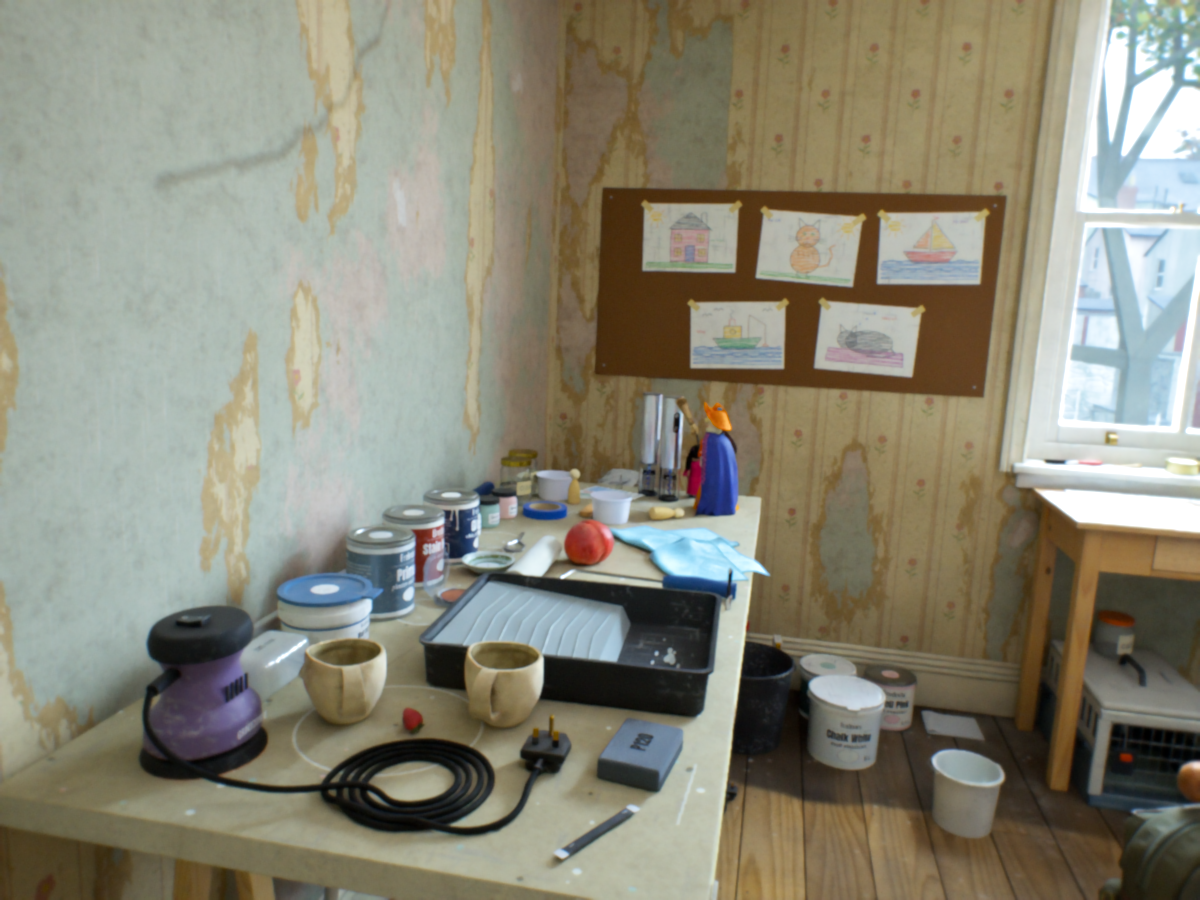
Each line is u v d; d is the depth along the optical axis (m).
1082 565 2.320
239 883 1.143
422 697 1.090
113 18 0.975
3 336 0.868
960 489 2.784
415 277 1.817
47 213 0.908
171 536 1.135
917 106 2.639
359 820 0.826
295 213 1.361
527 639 1.180
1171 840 1.556
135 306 1.041
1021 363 2.671
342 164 1.491
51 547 0.946
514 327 2.510
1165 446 2.761
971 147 2.626
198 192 1.136
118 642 1.056
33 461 0.915
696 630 1.337
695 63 2.747
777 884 1.980
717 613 1.250
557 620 1.257
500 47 2.218
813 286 2.773
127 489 1.051
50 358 0.926
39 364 0.913
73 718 0.995
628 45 2.779
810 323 2.792
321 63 1.402
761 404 2.869
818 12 2.654
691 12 2.726
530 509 1.985
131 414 1.048
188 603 1.179
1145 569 2.298
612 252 2.884
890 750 2.605
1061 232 2.705
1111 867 2.095
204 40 1.125
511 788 0.899
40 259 0.904
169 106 1.072
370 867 0.778
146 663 1.107
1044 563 2.675
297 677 1.130
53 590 0.953
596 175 2.862
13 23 0.853
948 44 2.596
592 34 2.796
